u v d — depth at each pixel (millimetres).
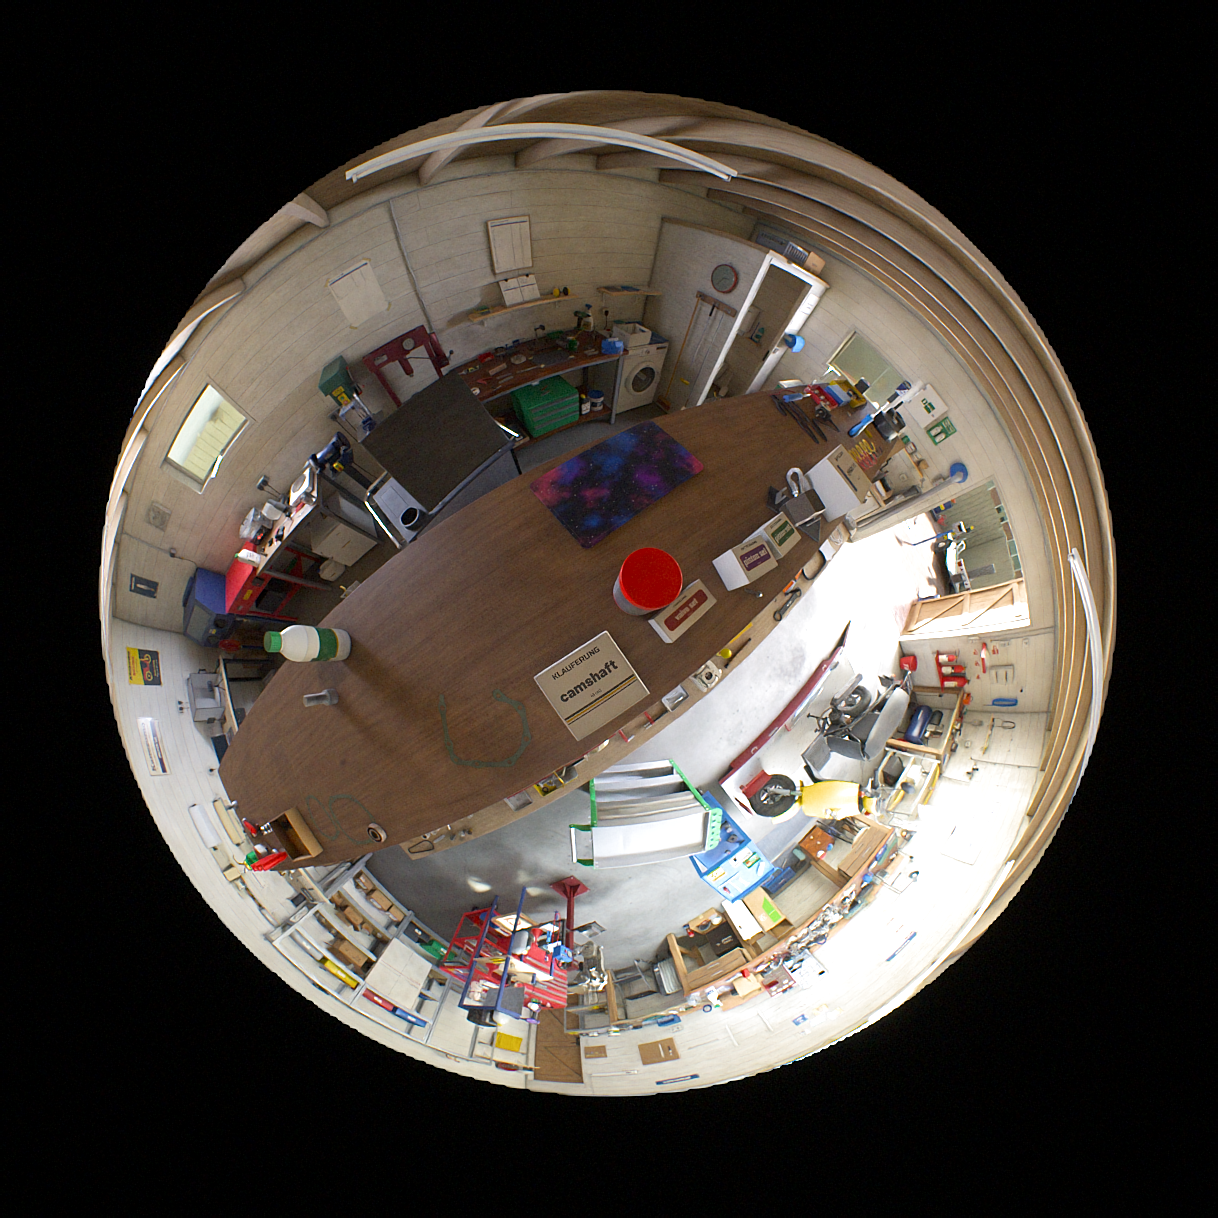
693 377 1915
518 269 853
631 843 997
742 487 435
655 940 1217
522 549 366
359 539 1671
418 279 577
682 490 416
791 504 378
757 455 463
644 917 1330
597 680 256
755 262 660
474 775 287
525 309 1218
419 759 280
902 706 1063
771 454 471
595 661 260
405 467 933
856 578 2376
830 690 1855
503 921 998
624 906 1368
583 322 1530
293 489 982
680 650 356
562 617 350
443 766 284
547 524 378
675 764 1619
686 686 1046
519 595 351
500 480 1427
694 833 1031
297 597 1660
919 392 794
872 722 1173
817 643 2123
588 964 587
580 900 1361
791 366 1811
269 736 216
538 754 306
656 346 1739
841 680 1889
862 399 692
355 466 1461
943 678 1574
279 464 838
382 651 309
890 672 2167
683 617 336
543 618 348
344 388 740
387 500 1123
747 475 444
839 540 1340
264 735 211
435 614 332
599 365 2063
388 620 320
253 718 211
